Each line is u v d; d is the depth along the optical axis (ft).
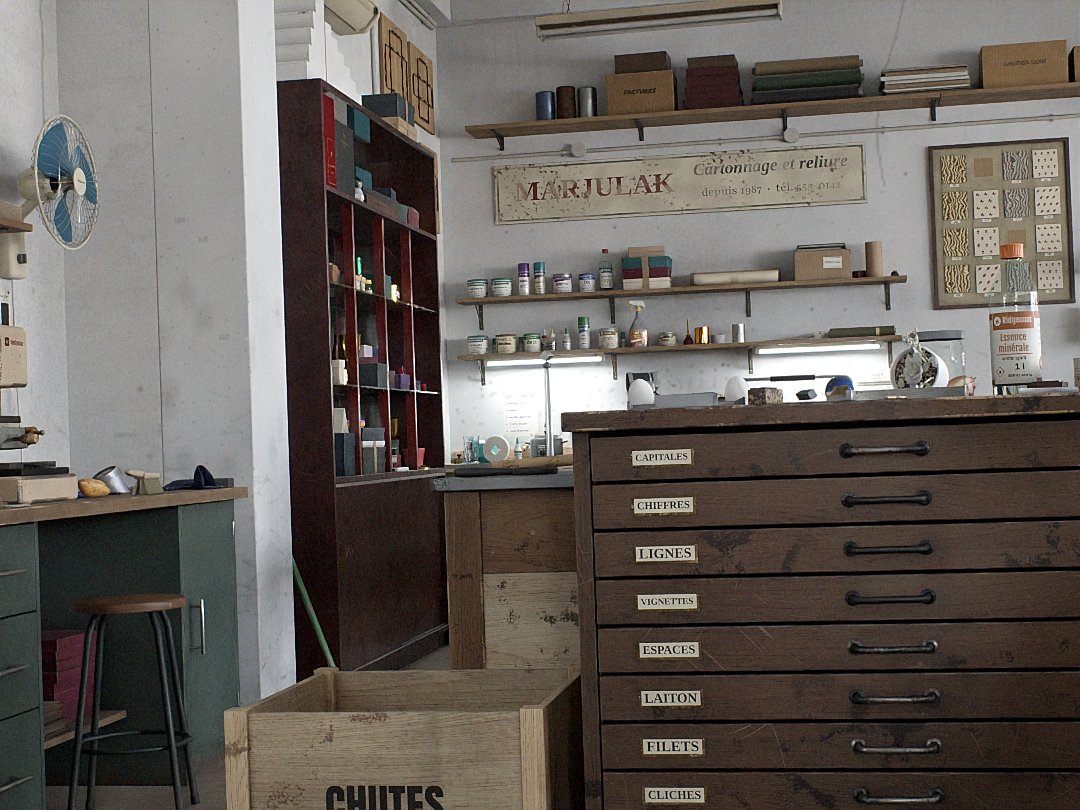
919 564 7.442
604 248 31.249
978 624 7.393
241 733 8.082
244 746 8.078
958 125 30.065
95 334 18.483
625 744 7.664
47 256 18.183
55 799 15.502
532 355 30.728
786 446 7.554
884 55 30.387
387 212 23.769
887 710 7.458
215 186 18.260
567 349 30.934
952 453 7.424
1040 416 8.890
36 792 12.985
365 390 24.123
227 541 17.181
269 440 18.654
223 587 17.021
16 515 12.576
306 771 8.041
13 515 12.531
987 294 29.963
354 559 21.377
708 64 30.111
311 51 20.965
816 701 7.514
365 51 27.009
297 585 19.699
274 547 18.676
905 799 7.323
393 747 7.967
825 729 7.505
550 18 27.869
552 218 31.372
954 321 30.097
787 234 30.650
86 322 18.504
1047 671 7.347
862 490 7.491
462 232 31.739
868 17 30.448
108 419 18.441
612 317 31.129
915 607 7.443
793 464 7.547
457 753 7.911
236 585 17.383
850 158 30.409
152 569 15.995
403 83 29.044
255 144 18.590
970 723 7.394
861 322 30.390
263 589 18.272
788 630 7.540
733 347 30.382
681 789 7.613
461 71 31.789
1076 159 29.764
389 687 9.442
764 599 7.561
